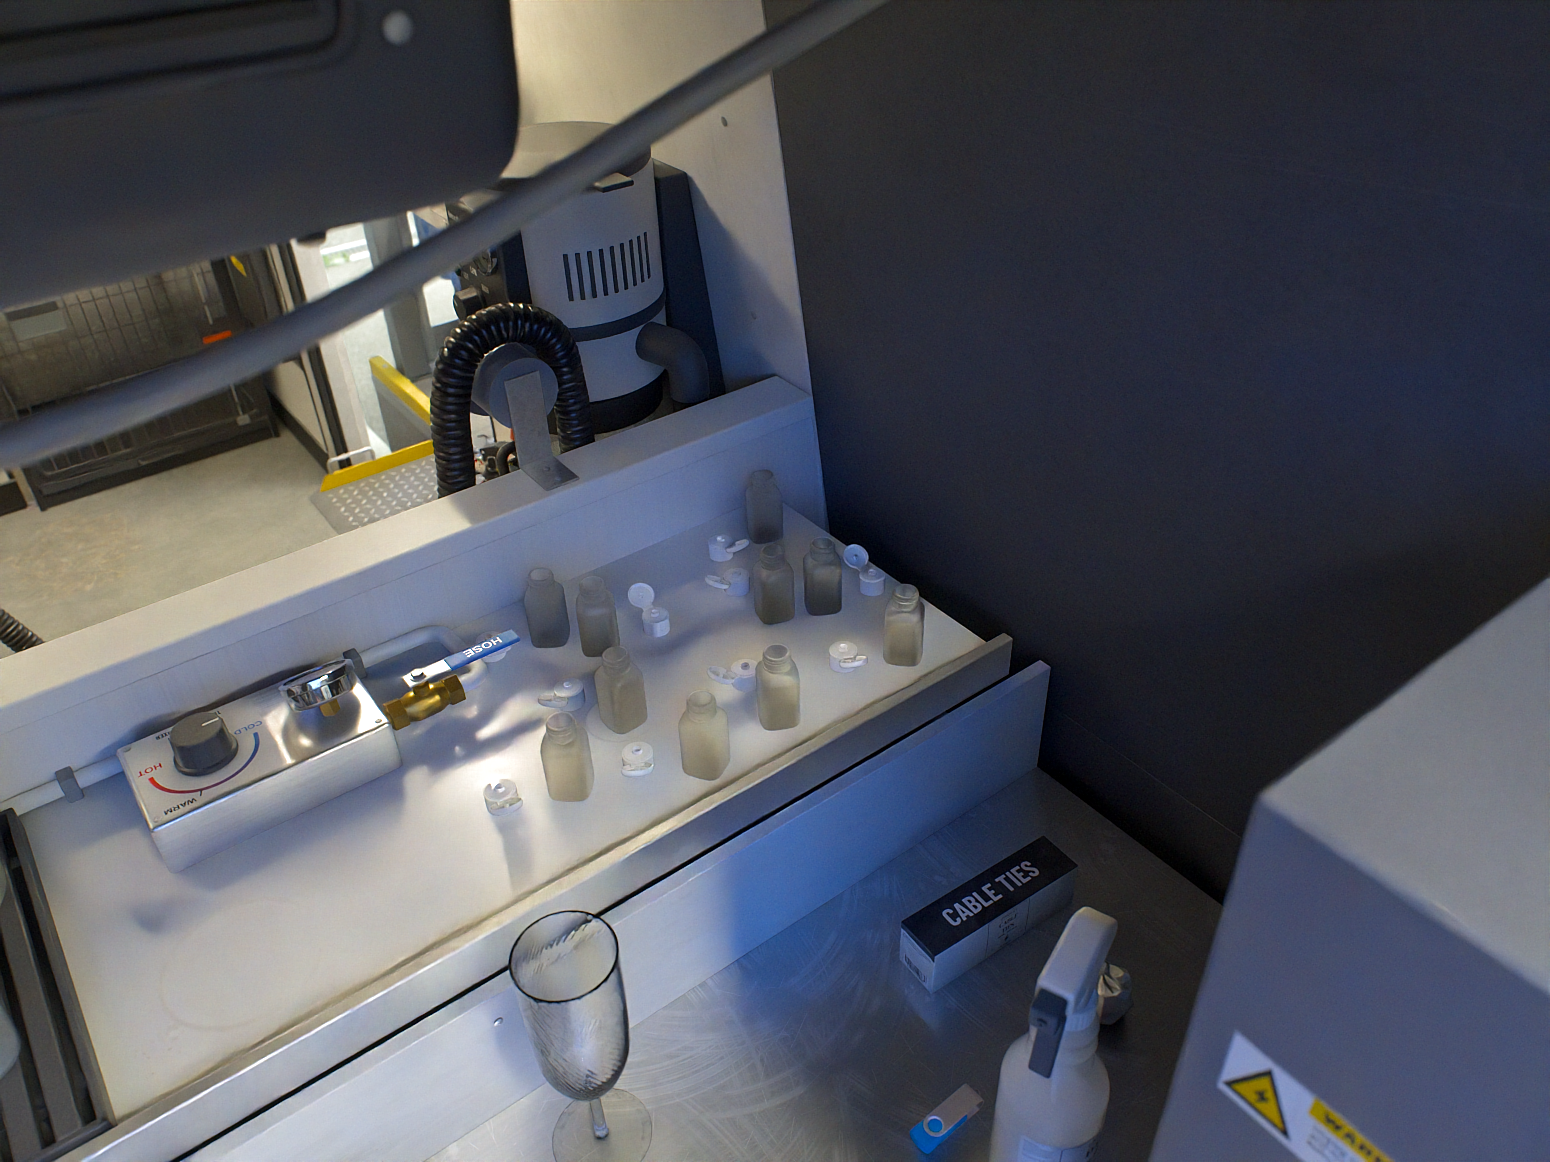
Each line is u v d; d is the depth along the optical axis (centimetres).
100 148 35.7
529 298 122.2
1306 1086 45.9
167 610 99.7
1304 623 86.8
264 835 93.8
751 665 106.1
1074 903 104.7
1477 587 73.8
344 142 40.0
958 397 107.5
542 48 140.7
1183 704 102.5
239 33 36.2
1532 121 58.8
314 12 36.8
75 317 379.8
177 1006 81.4
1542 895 38.3
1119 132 79.2
